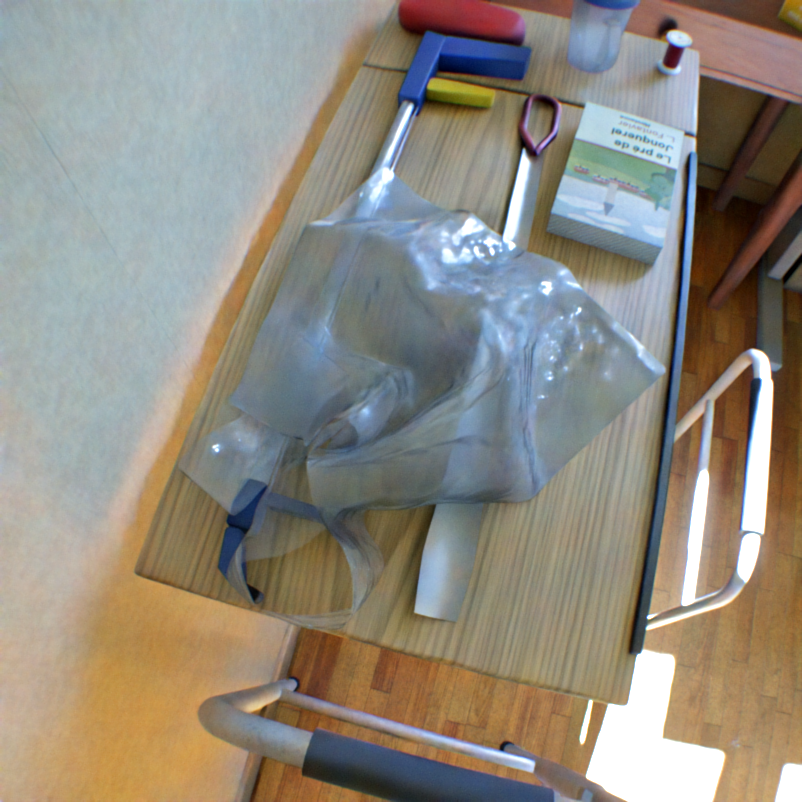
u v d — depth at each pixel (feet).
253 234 1.971
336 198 1.947
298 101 1.982
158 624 2.006
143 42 1.139
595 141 1.943
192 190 1.527
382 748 1.361
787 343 4.869
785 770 3.813
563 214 1.832
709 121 4.763
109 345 1.374
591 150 1.928
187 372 1.796
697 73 2.222
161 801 2.343
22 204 0.980
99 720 1.720
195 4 1.256
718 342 4.847
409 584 1.559
